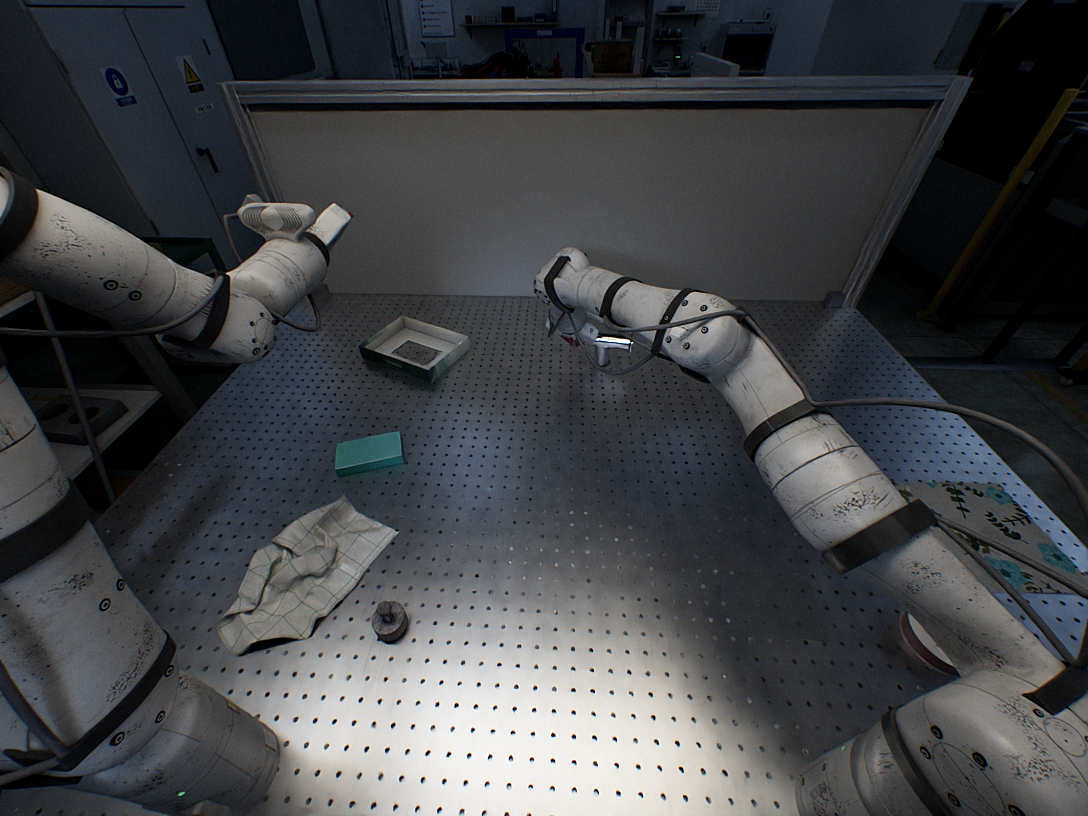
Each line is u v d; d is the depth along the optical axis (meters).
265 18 3.018
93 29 1.607
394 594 0.691
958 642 0.360
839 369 1.104
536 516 0.794
